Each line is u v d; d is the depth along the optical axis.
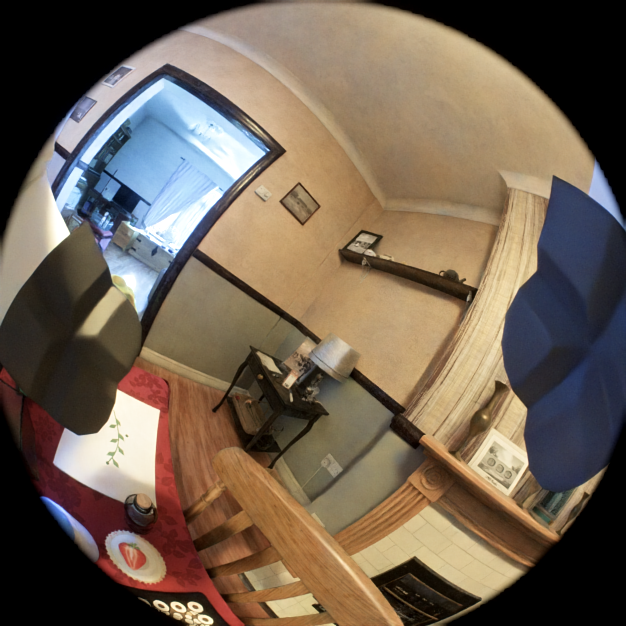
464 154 0.775
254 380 1.926
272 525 0.193
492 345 0.552
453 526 0.313
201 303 1.389
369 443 1.018
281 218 1.454
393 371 1.147
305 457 1.209
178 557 0.077
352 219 1.798
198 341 1.485
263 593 0.094
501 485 0.284
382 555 0.370
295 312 1.870
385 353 1.236
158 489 0.158
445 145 0.821
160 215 3.063
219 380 1.720
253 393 1.858
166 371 1.364
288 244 1.582
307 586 0.105
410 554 0.321
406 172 1.327
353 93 0.789
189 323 1.389
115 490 0.097
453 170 0.972
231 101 0.749
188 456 0.861
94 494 0.062
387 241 1.674
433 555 0.270
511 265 0.581
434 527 0.352
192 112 1.533
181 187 3.064
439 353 1.011
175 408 1.121
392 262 1.322
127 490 0.113
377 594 0.070
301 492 1.062
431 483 0.434
